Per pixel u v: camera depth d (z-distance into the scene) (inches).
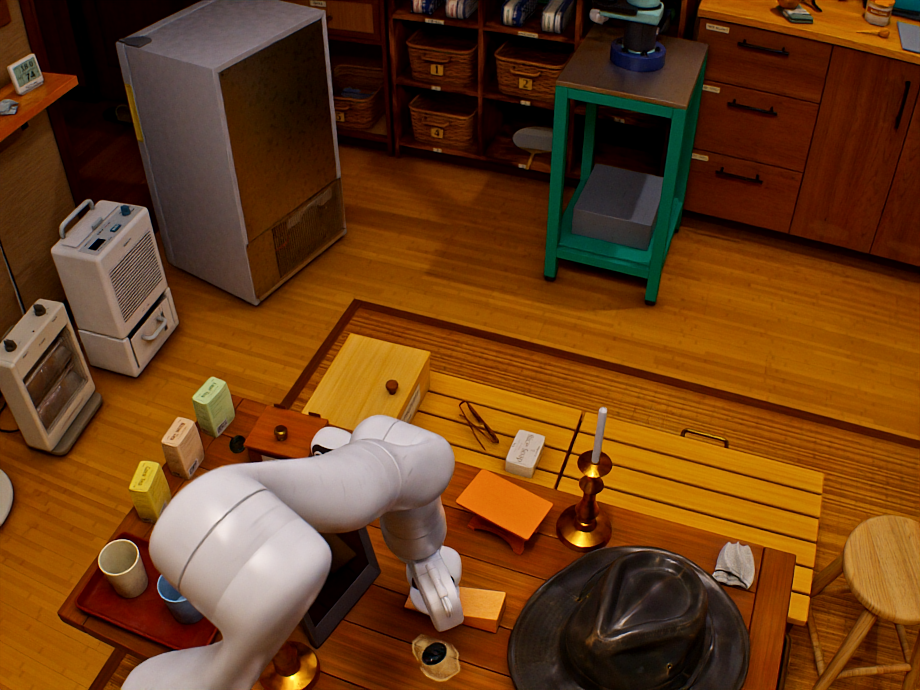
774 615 48.25
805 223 117.29
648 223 109.23
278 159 105.59
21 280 101.54
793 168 112.75
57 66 156.64
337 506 27.15
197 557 20.78
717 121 112.79
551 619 48.41
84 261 92.19
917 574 63.01
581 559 50.68
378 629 48.38
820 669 68.72
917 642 65.35
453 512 54.35
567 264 119.34
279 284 115.23
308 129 108.19
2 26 87.51
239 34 97.13
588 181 116.37
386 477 29.27
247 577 20.56
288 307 113.50
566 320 110.97
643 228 109.57
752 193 117.64
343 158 140.47
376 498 28.47
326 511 26.95
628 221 109.77
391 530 37.07
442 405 77.24
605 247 112.22
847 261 119.89
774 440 95.78
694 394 101.25
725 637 47.12
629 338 108.40
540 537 52.87
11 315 101.20
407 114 138.82
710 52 106.90
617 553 51.55
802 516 67.56
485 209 129.13
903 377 102.62
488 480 52.95
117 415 99.76
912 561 63.94
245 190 102.67
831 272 118.00
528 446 71.85
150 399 101.65
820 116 106.49
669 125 119.23
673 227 116.28
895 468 92.15
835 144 108.08
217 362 106.15
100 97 159.60
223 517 21.15
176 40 96.87
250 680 22.98
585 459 49.07
